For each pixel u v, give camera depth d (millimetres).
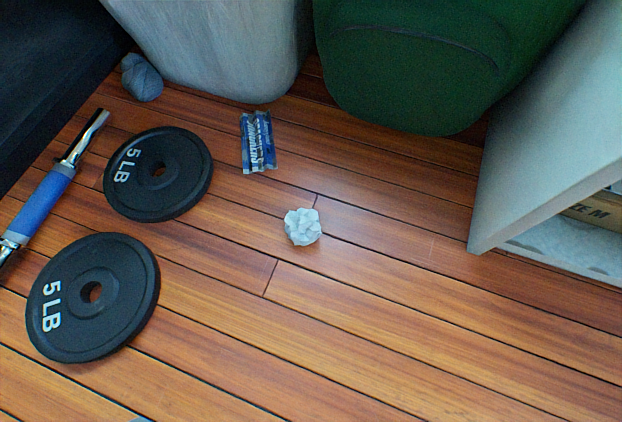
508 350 374
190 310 404
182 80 538
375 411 352
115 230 455
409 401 355
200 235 448
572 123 273
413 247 431
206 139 519
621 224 353
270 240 441
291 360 376
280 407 357
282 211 460
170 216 449
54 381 374
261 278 419
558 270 412
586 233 371
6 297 419
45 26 549
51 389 371
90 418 357
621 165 212
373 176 480
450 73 353
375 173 482
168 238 447
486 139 495
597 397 352
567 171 258
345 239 439
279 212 459
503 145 416
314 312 399
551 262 370
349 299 404
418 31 331
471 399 354
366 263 423
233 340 388
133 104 560
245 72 455
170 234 450
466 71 345
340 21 358
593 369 363
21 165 493
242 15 372
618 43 247
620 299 395
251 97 513
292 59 495
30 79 495
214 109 546
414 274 415
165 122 537
